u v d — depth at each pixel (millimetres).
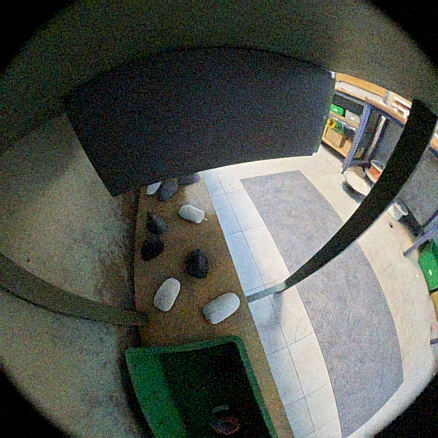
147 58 96
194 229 578
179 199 684
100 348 191
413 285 405
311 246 755
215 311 373
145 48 67
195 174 739
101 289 303
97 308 199
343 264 661
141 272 475
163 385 219
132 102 137
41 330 74
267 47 97
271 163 1273
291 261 717
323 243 758
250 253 768
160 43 66
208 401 208
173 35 55
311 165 1261
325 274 647
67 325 141
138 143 186
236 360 295
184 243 542
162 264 494
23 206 108
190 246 534
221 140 225
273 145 254
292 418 193
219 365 270
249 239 819
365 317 443
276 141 248
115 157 188
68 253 223
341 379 268
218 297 407
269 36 61
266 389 225
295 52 94
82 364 113
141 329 352
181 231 575
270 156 274
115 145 174
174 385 240
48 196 180
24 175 106
